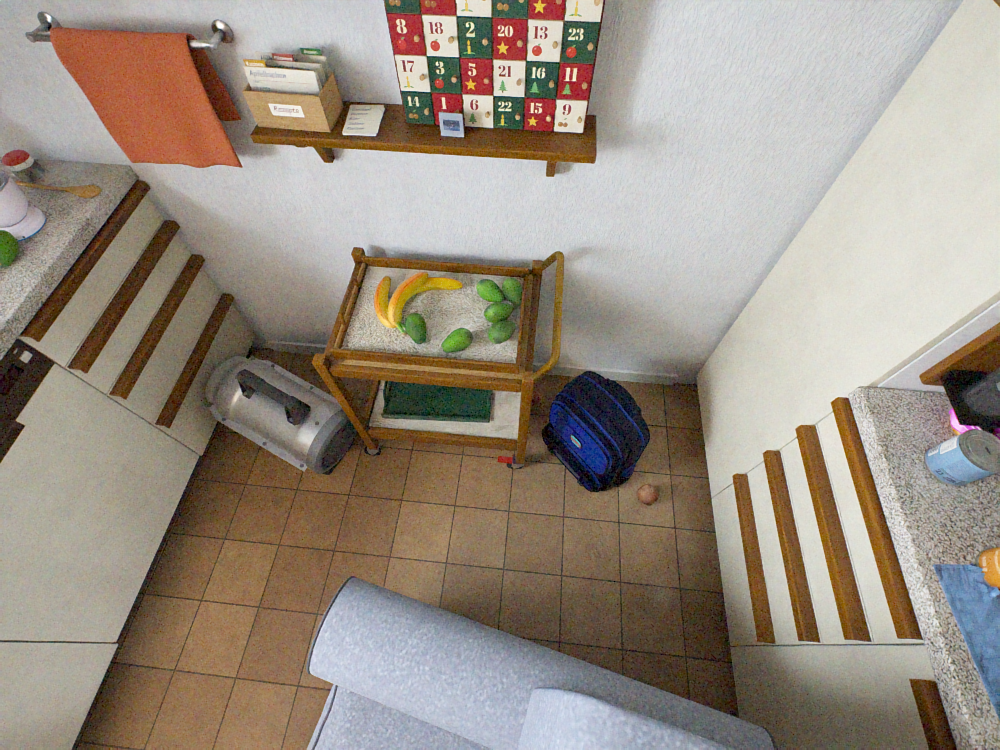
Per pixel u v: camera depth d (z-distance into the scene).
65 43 0.944
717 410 1.640
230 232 1.475
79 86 1.014
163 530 1.556
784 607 1.147
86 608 1.295
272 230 1.449
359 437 1.859
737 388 1.501
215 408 1.624
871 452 0.881
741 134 1.045
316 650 0.898
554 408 1.569
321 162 1.219
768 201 1.184
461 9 0.825
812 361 1.120
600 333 1.734
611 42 0.915
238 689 1.439
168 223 1.442
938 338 0.790
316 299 1.732
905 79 0.919
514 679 0.867
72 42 0.943
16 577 1.103
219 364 1.767
